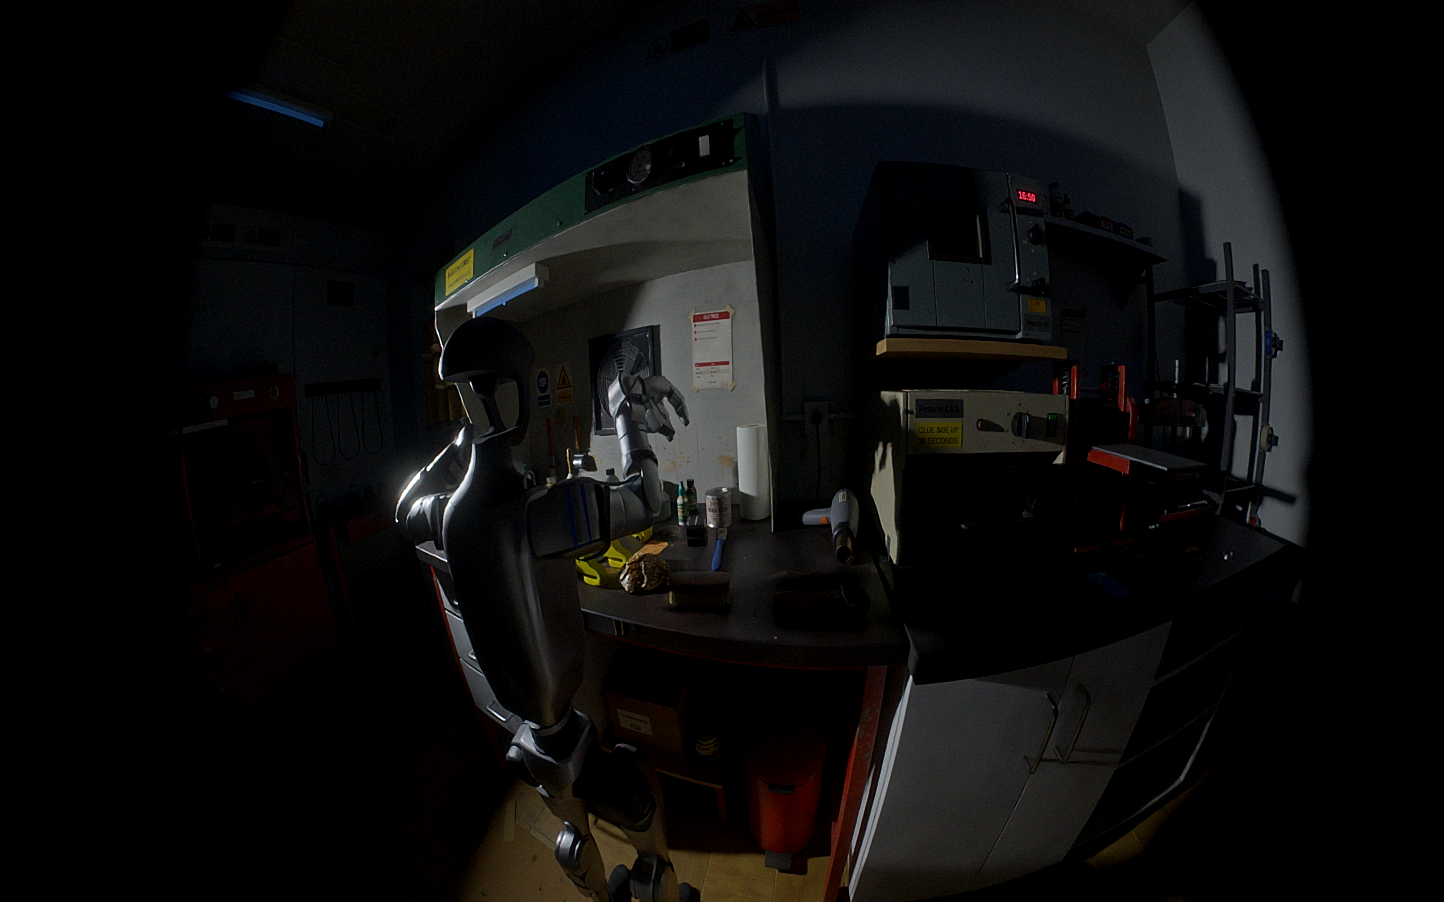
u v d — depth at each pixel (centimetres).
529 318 116.9
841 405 102.2
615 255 80.0
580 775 39.9
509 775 91.6
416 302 159.6
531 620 32.3
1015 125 69.1
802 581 60.8
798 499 110.1
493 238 66.6
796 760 71.8
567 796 38.7
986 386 88.6
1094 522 53.3
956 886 45.7
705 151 51.1
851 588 50.3
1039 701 36.1
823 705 111.3
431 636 118.6
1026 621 36.6
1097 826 36.9
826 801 90.7
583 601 56.6
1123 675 30.3
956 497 52.8
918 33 72.1
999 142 72.6
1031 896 38.5
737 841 81.2
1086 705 30.3
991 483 50.6
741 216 68.3
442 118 101.0
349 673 100.6
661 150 53.4
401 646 138.8
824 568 64.4
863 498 93.3
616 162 55.8
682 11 90.0
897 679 47.6
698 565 70.0
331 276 113.6
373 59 48.9
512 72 99.1
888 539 63.6
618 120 104.0
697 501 111.1
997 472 50.0
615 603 56.5
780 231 98.2
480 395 33.6
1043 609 37.3
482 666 35.3
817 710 112.3
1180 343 55.7
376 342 161.9
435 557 69.8
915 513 55.2
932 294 55.1
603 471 119.0
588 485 36.7
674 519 97.8
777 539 79.9
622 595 59.1
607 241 71.2
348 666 100.9
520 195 119.9
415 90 76.7
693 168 52.7
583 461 117.2
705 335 101.9
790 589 58.7
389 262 161.7
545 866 65.0
